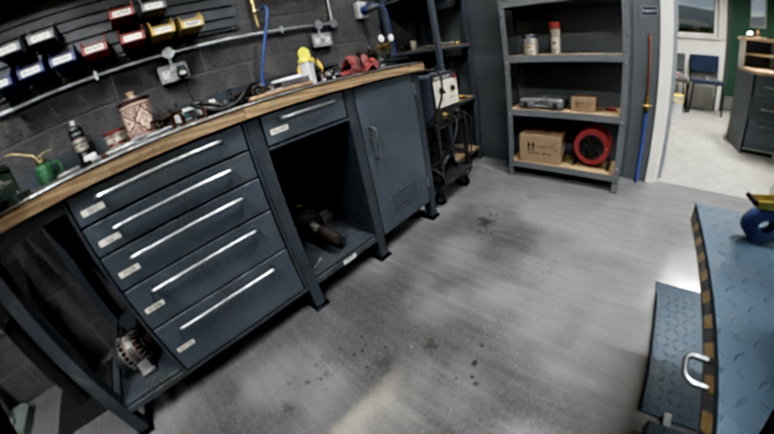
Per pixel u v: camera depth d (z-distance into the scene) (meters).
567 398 0.685
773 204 0.301
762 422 0.139
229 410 0.821
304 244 1.454
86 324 0.999
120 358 0.732
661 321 0.779
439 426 0.713
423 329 1.057
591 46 1.520
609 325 0.853
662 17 1.131
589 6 1.405
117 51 0.926
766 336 0.211
